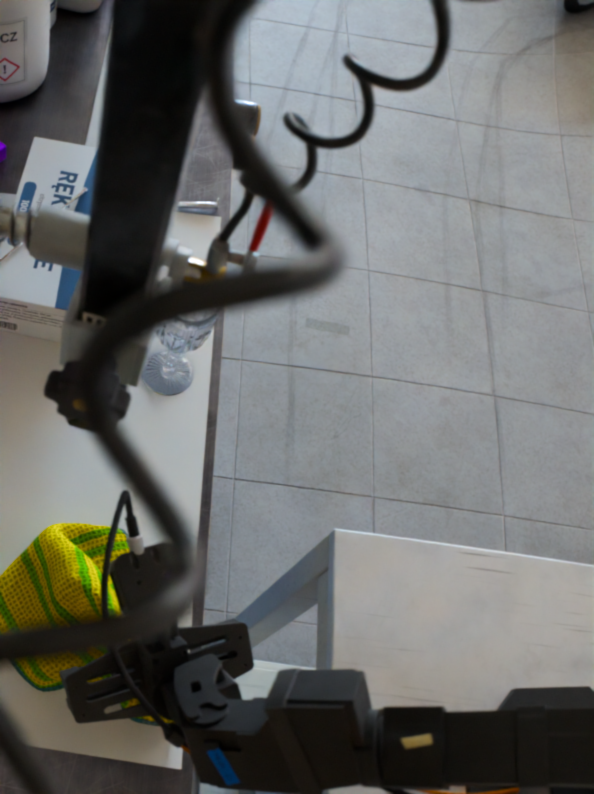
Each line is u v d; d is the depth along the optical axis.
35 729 0.770
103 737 0.766
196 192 0.986
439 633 0.760
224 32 0.119
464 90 2.159
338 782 0.461
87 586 0.736
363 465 1.766
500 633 0.757
